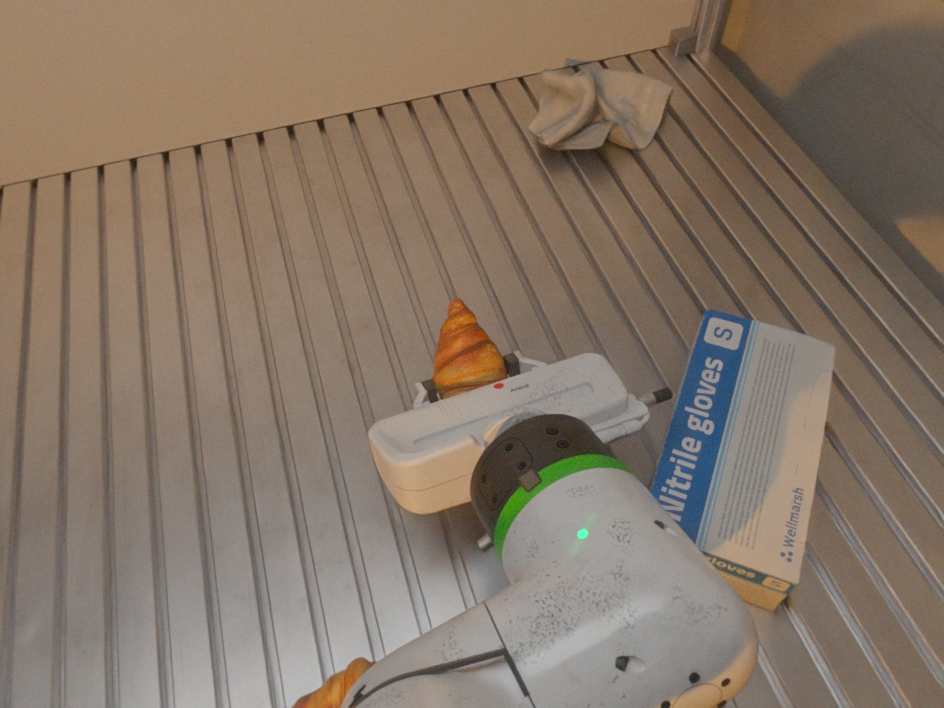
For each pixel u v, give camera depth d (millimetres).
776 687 576
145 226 882
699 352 673
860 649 580
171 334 784
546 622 370
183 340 792
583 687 353
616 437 542
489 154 943
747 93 1004
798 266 817
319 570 628
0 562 640
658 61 1054
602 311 787
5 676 593
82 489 679
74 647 596
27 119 877
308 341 789
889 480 663
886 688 574
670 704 359
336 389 737
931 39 856
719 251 834
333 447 712
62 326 800
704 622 362
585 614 368
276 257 846
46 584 628
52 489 680
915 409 706
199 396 736
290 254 865
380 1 896
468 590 627
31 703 572
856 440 688
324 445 700
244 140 973
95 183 930
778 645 583
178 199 909
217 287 838
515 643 367
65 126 898
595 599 372
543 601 381
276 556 637
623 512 412
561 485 437
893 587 607
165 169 956
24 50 818
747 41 1197
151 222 886
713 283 806
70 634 602
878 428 695
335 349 766
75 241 870
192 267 840
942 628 587
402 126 982
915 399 712
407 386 738
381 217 881
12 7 781
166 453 699
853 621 597
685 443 618
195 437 723
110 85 876
